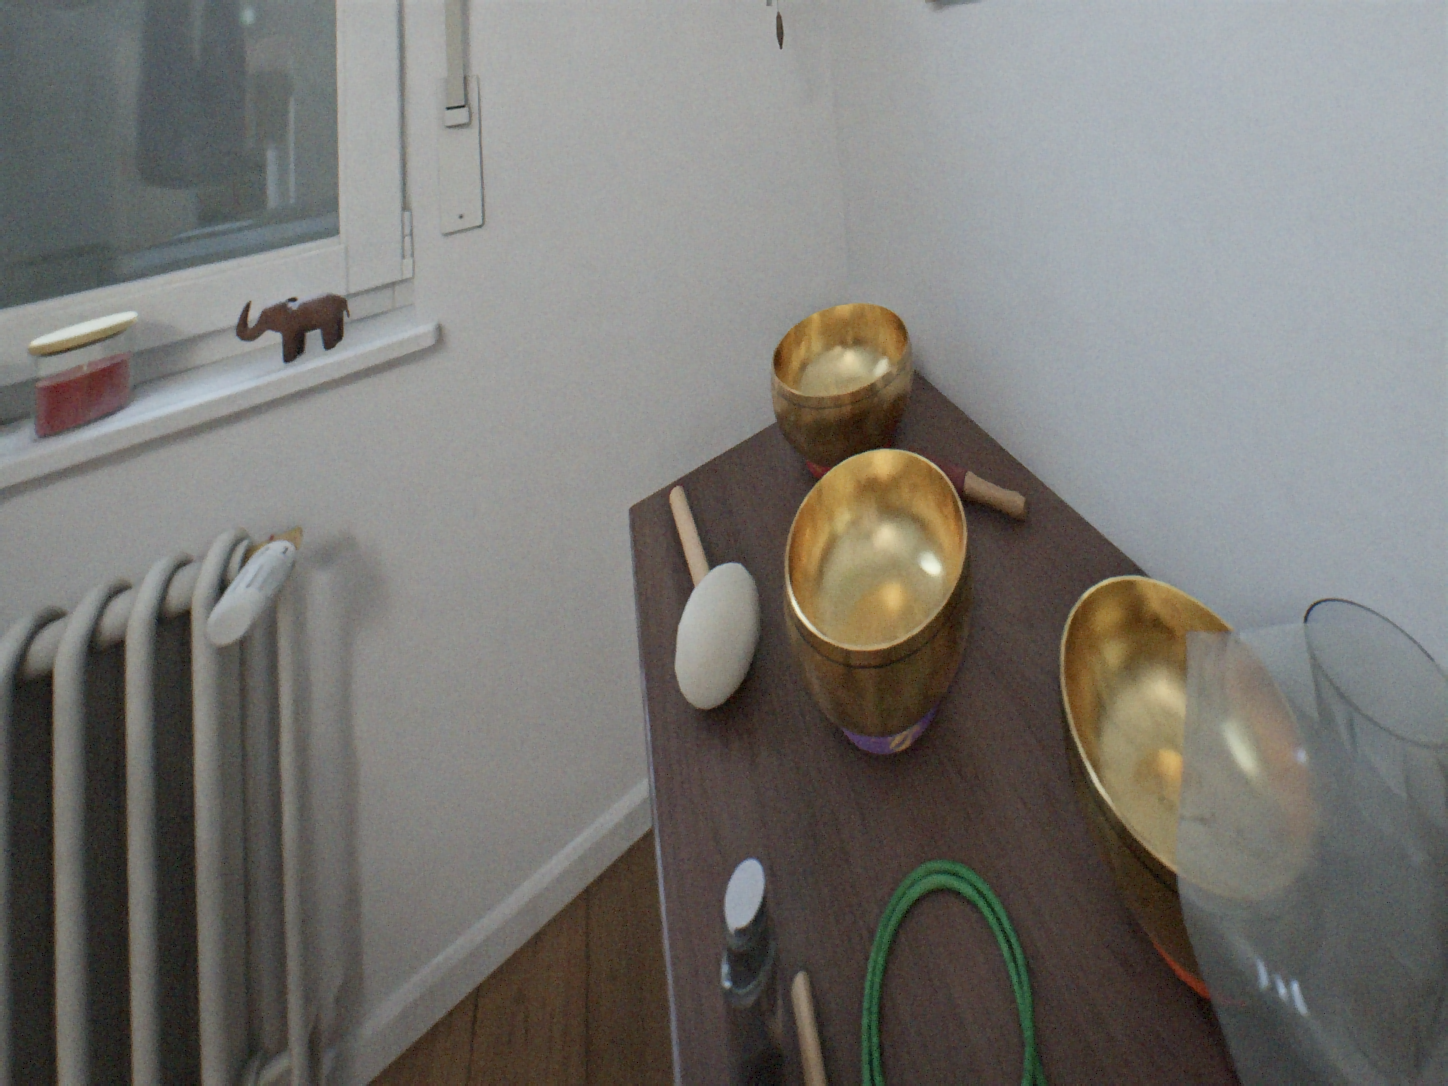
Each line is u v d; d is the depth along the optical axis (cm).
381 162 83.9
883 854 35.9
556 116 89.8
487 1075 63.8
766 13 114.9
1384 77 36.4
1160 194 51.7
